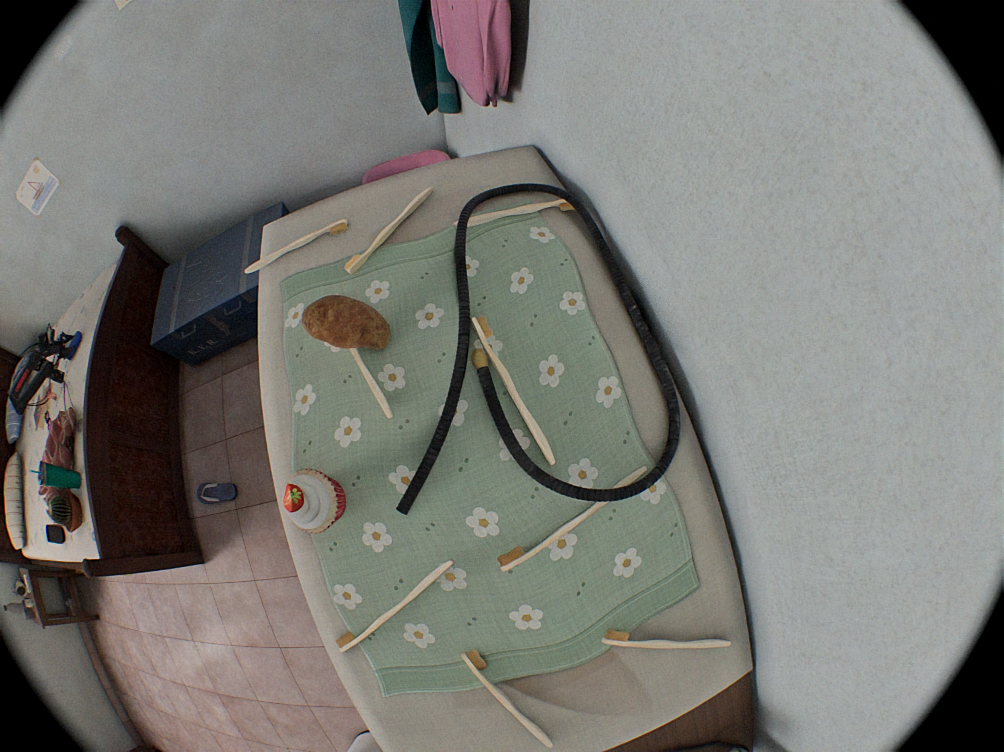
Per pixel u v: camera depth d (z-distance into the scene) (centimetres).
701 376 34.1
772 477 25.0
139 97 44.6
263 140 96.2
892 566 9.5
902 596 7.4
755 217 19.7
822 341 17.0
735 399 29.1
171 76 47.5
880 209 8.8
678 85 19.7
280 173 115.3
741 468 29.9
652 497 33.5
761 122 14.5
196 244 122.8
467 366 38.5
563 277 42.2
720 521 32.5
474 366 37.4
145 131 58.4
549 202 45.6
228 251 107.4
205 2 30.5
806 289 17.3
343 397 37.6
